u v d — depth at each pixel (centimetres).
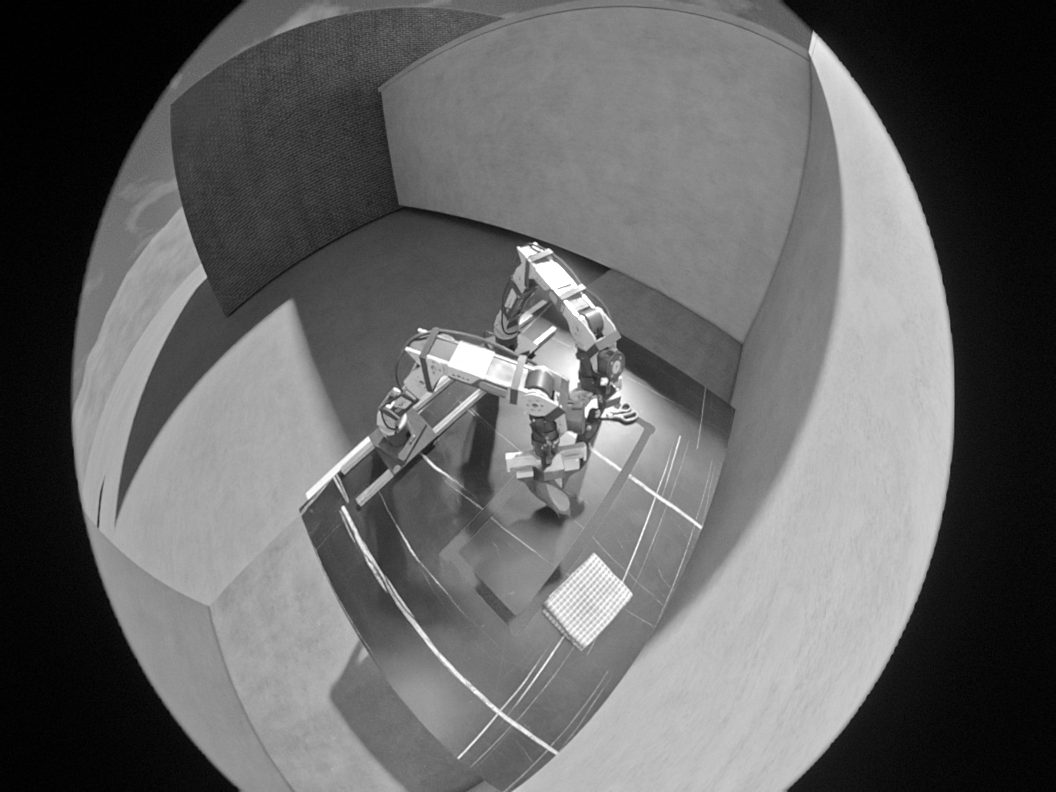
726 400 203.2
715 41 72.5
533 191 361.1
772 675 19.1
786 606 29.2
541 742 35.8
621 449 83.5
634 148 224.7
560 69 206.7
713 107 131.7
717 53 82.6
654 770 22.0
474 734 37.4
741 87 93.0
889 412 15.5
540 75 227.1
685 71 123.2
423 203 579.7
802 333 83.9
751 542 62.7
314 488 76.9
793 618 24.5
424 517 72.6
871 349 25.5
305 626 107.2
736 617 45.5
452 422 91.9
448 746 34.6
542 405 50.7
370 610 55.6
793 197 122.1
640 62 146.6
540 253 66.6
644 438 85.4
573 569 63.1
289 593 118.0
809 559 30.1
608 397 57.9
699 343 250.0
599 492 75.5
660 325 267.2
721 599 59.3
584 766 40.2
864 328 29.7
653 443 84.0
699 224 223.9
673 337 255.2
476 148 377.6
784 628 25.3
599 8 114.9
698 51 95.4
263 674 74.4
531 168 337.4
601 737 50.4
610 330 58.9
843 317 44.0
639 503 72.4
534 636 53.4
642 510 71.0
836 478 32.0
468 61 261.5
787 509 50.7
